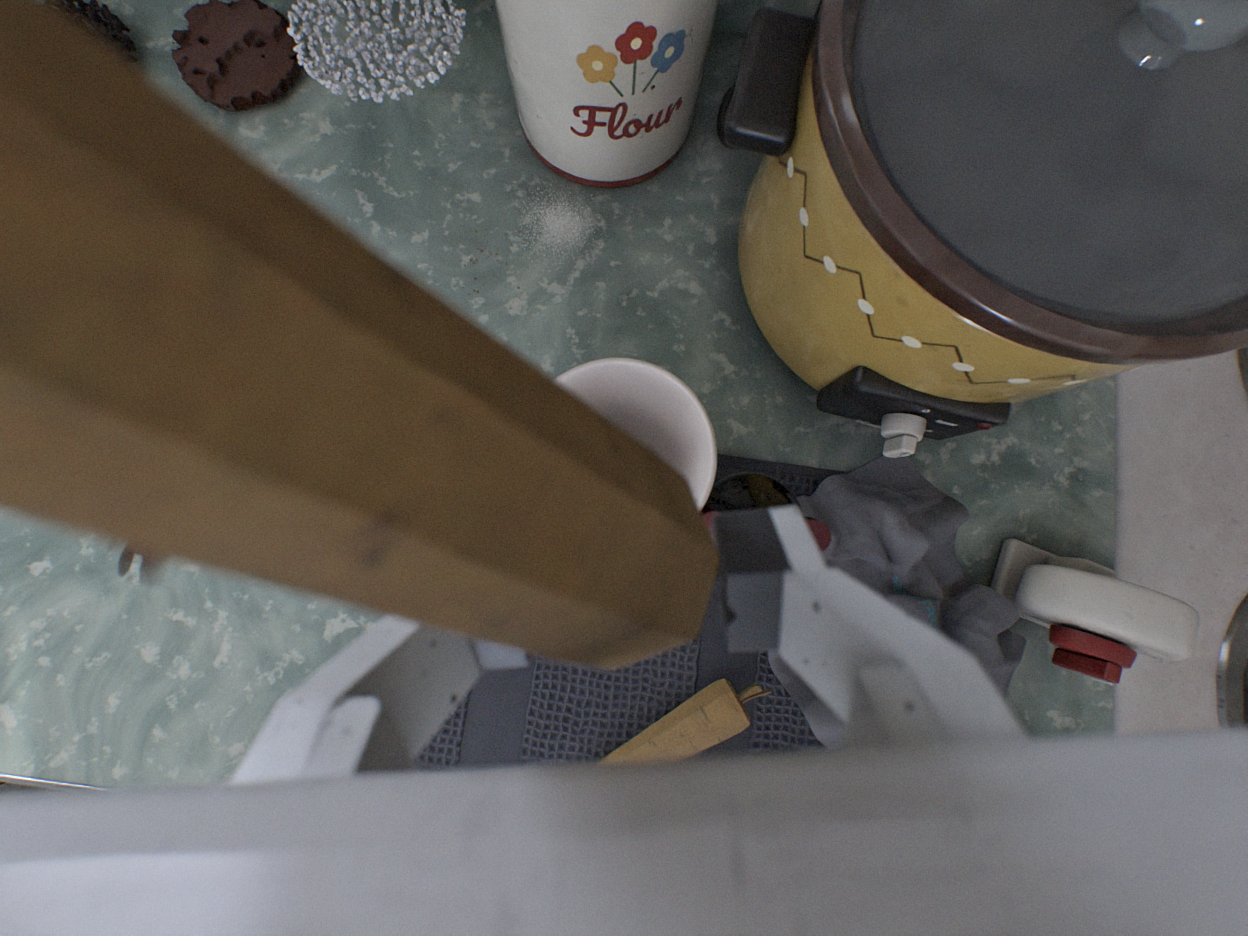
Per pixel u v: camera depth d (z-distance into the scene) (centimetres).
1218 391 39.7
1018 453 38.2
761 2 39.5
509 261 39.1
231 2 40.1
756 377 38.4
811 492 37.1
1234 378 39.9
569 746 34.4
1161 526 38.2
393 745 6.6
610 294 39.0
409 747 7.7
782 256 29.6
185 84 40.4
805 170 25.0
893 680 5.9
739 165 40.7
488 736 34.3
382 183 39.7
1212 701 36.6
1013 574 35.9
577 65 29.4
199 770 33.9
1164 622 28.2
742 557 8.0
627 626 6.0
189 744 34.1
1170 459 38.9
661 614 6.4
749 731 34.8
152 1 41.3
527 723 34.5
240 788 5.0
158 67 40.5
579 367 24.2
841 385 31.5
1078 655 31.9
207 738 34.2
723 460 37.2
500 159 40.2
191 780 33.8
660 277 39.3
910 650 6.2
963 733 5.3
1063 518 37.6
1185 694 36.6
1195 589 37.7
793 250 28.2
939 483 37.7
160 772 33.8
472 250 39.2
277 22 39.3
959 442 38.2
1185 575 37.8
